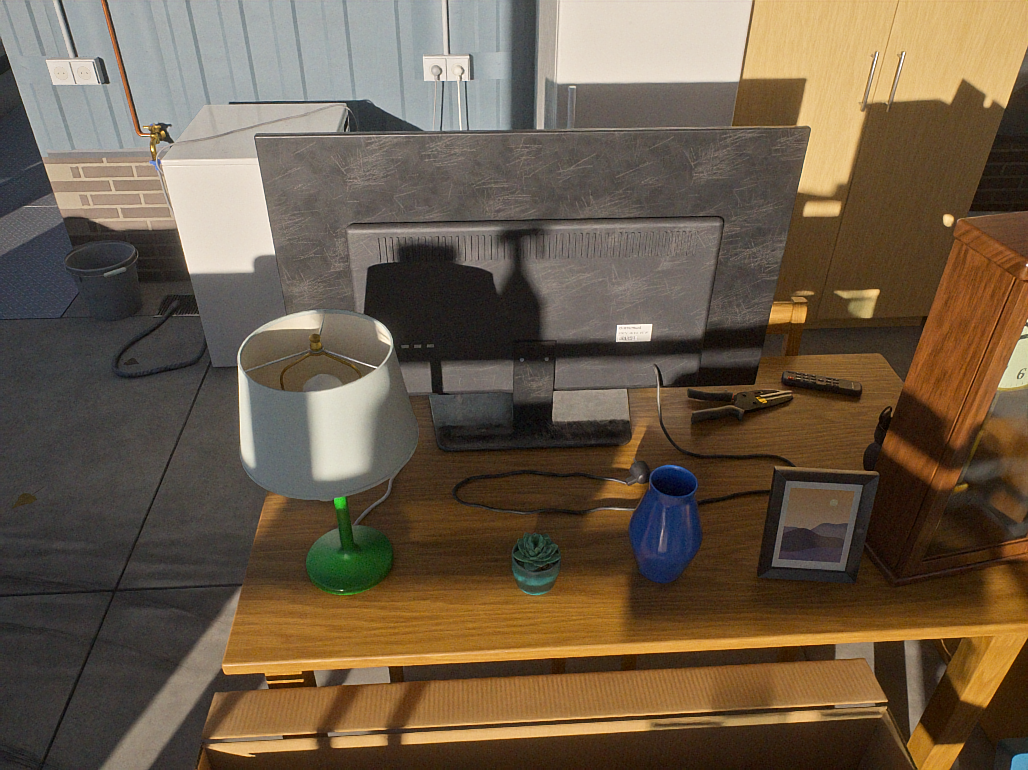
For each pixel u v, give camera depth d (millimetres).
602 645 1299
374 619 1335
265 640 1300
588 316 1610
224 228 2869
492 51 3280
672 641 1306
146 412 2992
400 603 1362
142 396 3071
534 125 3465
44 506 2596
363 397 1122
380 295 1552
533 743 1298
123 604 2286
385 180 1448
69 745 1948
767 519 1365
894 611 1356
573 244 1513
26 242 4107
